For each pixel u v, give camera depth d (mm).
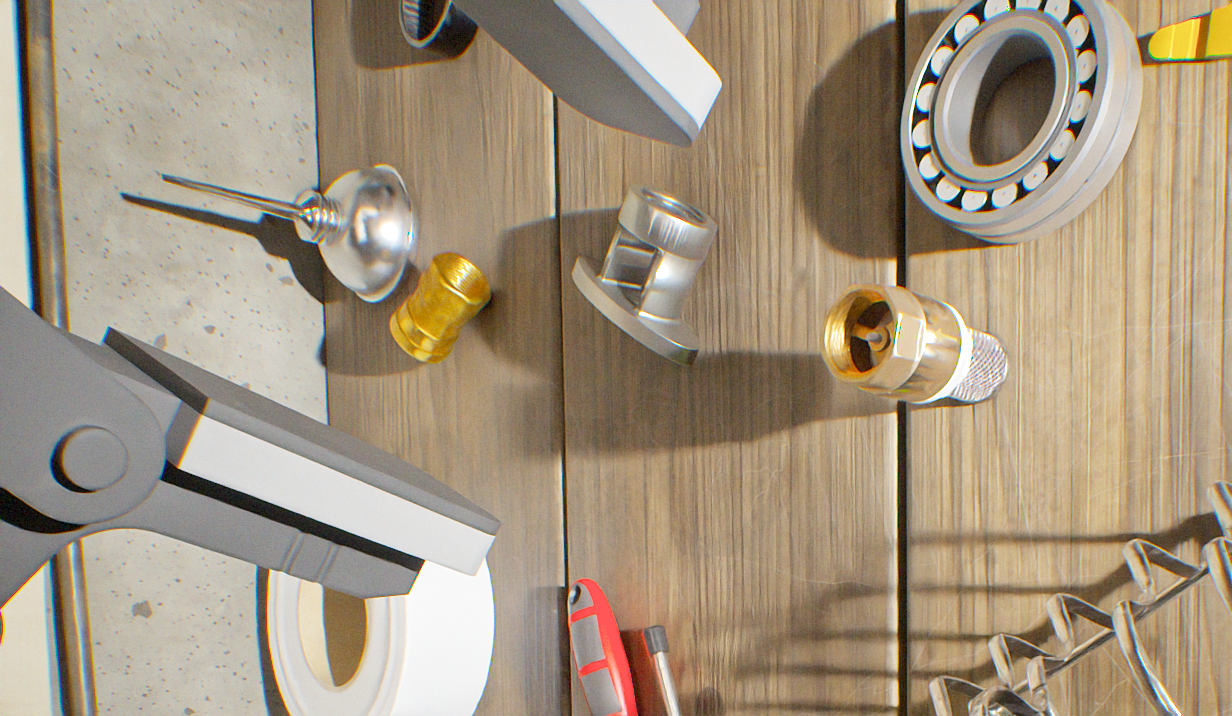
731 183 498
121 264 655
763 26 481
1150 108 374
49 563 635
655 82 115
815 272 471
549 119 579
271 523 113
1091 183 380
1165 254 374
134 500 98
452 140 634
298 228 649
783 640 494
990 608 425
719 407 511
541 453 598
